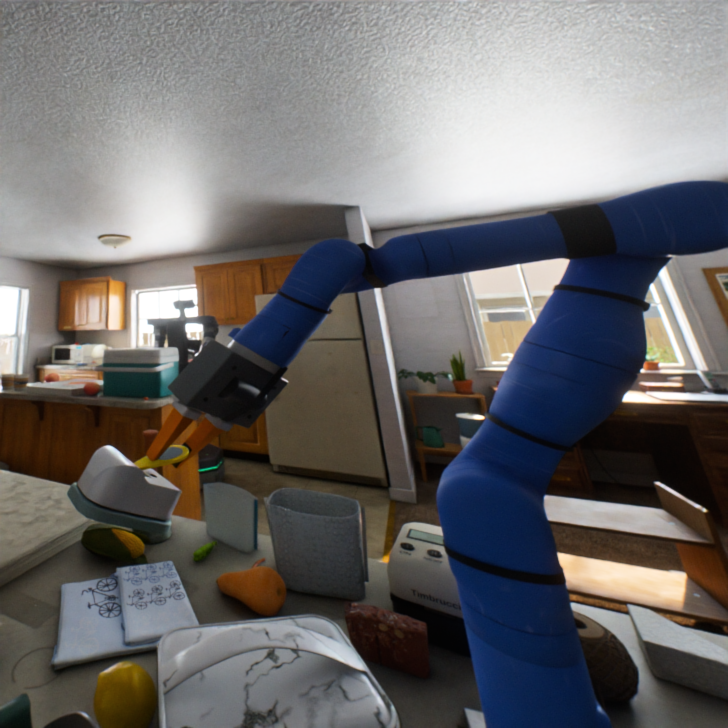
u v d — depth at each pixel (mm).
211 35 1227
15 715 356
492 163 2222
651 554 1760
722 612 1211
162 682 415
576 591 1324
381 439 2704
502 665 369
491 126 1817
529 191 2689
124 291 4841
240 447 3174
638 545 1837
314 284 460
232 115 1676
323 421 2780
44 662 520
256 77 1432
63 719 338
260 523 2126
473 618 396
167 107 1606
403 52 1322
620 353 380
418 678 484
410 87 1512
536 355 418
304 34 1232
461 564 403
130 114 1650
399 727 368
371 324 2677
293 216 3135
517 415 433
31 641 556
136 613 591
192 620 570
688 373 2513
